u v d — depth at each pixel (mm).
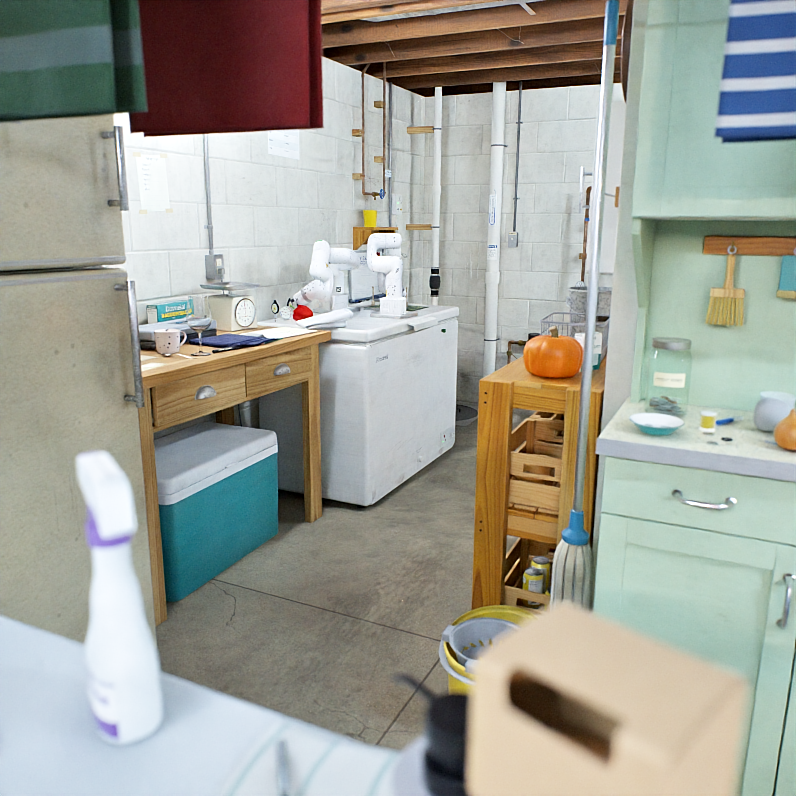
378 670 2166
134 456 2012
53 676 669
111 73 948
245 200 3464
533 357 1985
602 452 1439
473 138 5050
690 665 320
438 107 4811
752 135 949
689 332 1684
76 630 1894
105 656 569
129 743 584
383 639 2328
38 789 536
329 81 4007
